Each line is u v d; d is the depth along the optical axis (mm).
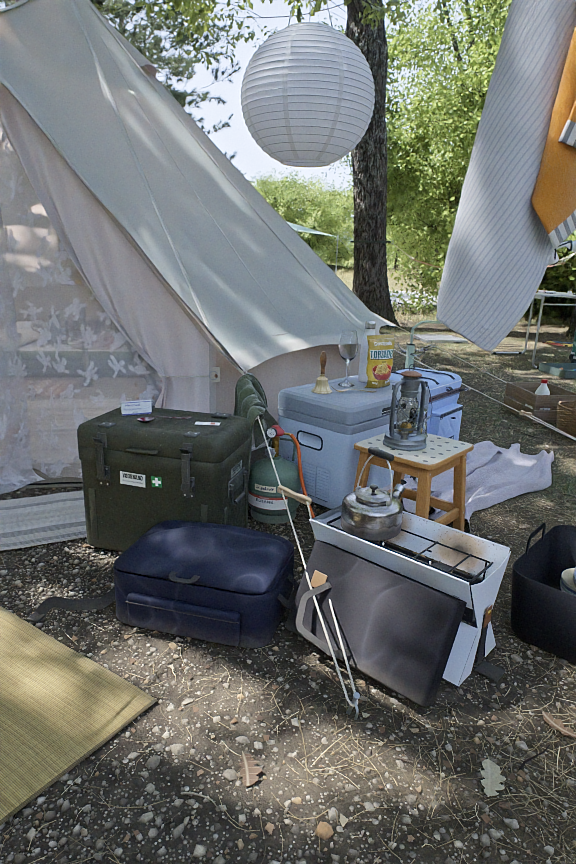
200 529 1544
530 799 1052
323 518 1566
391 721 1217
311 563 1464
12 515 2078
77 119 2517
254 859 925
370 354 2331
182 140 3211
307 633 1369
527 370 5472
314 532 1541
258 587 1384
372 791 1056
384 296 8475
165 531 1560
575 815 1023
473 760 1130
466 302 1133
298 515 2193
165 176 2880
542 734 1198
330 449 2145
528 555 1568
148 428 1750
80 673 1313
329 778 1079
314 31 1167
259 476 2053
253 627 1398
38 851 928
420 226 10946
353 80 1179
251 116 1242
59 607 1534
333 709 1244
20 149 1969
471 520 2182
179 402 2339
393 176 11250
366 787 1063
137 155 2796
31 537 1921
